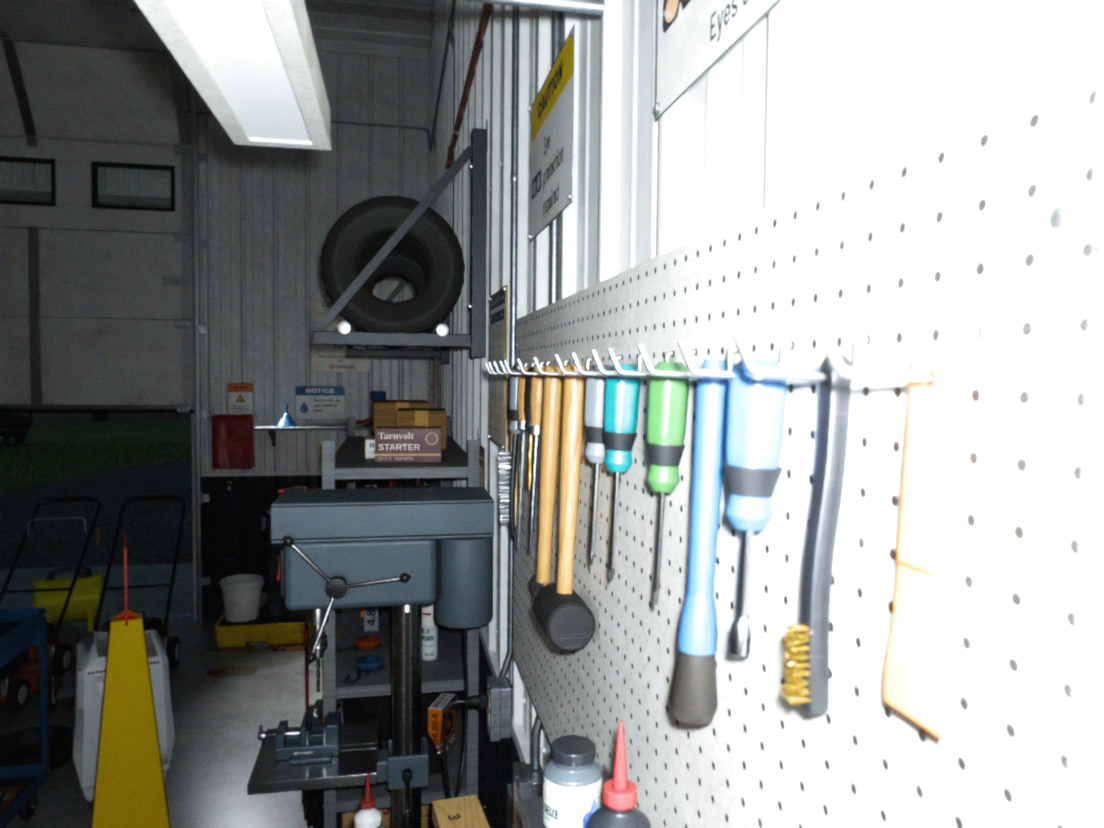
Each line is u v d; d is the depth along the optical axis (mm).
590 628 905
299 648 5297
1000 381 305
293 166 5858
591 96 1104
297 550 1755
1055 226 277
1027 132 292
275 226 5835
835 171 492
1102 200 264
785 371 382
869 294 390
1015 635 298
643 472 745
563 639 899
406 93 5996
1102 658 275
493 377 1994
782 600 477
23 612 3268
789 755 468
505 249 1863
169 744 3455
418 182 6046
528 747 1583
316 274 5928
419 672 1930
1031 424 290
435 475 2316
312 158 5882
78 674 3272
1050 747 281
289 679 4764
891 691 333
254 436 5893
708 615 534
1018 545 296
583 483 981
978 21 370
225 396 5841
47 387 5531
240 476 5889
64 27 4916
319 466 5997
